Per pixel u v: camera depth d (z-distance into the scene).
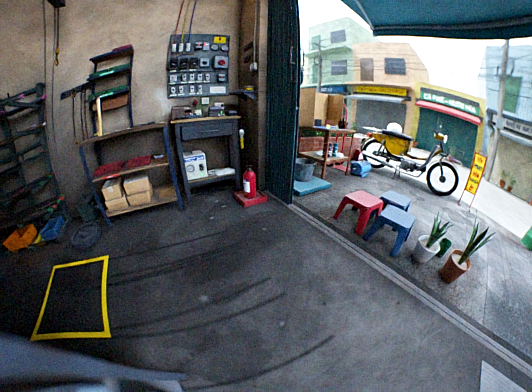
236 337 0.543
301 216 1.424
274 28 0.951
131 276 0.765
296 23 0.767
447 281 0.605
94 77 0.663
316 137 2.580
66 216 1.051
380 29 1.128
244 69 1.400
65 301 0.369
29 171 0.592
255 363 0.422
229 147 1.842
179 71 1.217
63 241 0.828
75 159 1.017
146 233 1.146
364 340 0.472
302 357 0.445
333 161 2.076
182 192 1.809
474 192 1.316
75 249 0.809
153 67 1.072
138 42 0.805
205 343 0.494
